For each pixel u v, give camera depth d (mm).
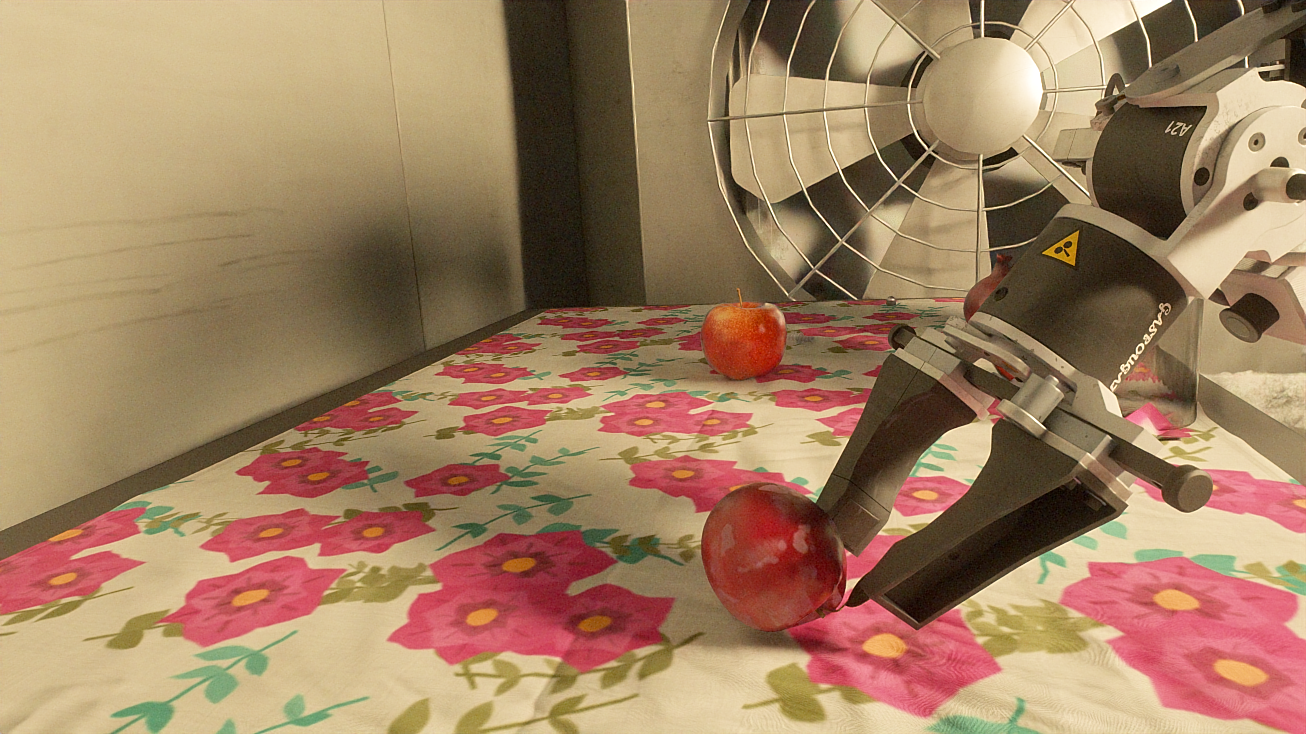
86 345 750
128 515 493
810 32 1446
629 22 1309
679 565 383
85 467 748
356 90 1152
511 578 382
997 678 284
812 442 546
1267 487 425
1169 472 226
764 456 525
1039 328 283
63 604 383
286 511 483
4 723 292
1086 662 289
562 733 270
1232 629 302
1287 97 265
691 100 1311
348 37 1134
